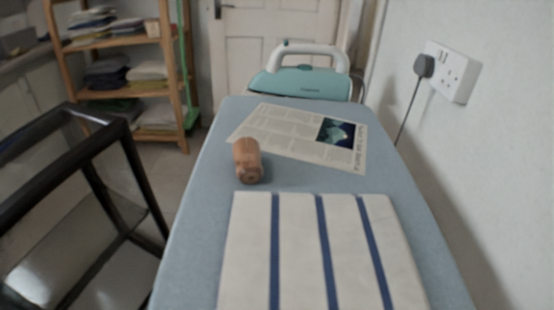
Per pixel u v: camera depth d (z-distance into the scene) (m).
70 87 1.344
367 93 0.899
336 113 0.556
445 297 0.231
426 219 0.325
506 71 0.288
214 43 1.476
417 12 0.527
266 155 0.414
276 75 0.619
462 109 0.401
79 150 0.490
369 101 0.883
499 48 0.296
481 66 0.339
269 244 0.276
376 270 0.255
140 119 1.655
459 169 0.409
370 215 0.317
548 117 0.221
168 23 1.182
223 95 1.723
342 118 0.540
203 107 1.991
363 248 0.278
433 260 0.272
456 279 0.249
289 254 0.268
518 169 0.274
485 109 0.341
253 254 0.263
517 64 0.265
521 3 0.235
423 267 0.264
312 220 0.307
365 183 0.378
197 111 1.659
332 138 0.471
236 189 0.348
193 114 1.619
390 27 0.686
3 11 1.028
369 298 0.229
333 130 0.495
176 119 1.571
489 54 0.320
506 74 0.289
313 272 0.252
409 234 0.304
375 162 0.422
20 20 1.143
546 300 0.194
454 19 0.396
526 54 0.246
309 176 0.381
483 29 0.324
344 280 0.245
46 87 1.235
